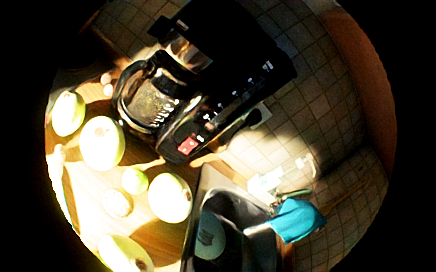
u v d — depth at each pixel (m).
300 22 0.287
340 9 0.148
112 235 0.114
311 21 0.275
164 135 0.293
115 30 0.312
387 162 0.231
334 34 0.258
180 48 0.190
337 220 0.376
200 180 0.391
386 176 0.237
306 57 0.345
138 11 0.285
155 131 0.310
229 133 0.504
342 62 0.323
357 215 0.298
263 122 0.475
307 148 0.514
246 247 0.502
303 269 0.299
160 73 0.231
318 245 0.357
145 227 0.204
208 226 0.475
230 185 0.479
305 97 0.413
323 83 0.378
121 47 0.353
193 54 0.198
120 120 0.258
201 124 0.279
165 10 0.295
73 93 0.143
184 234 0.253
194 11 0.160
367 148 0.438
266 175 0.532
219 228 0.494
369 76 0.215
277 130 0.484
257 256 0.435
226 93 0.242
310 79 0.380
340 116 0.428
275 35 0.326
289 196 0.589
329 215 0.428
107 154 0.175
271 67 0.214
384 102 0.181
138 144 0.308
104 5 0.202
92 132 0.162
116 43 0.342
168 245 0.209
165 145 0.308
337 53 0.312
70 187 0.121
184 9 0.168
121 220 0.176
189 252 0.224
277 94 0.419
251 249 0.482
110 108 0.274
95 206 0.150
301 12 0.265
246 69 0.217
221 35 0.181
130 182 0.202
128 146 0.283
